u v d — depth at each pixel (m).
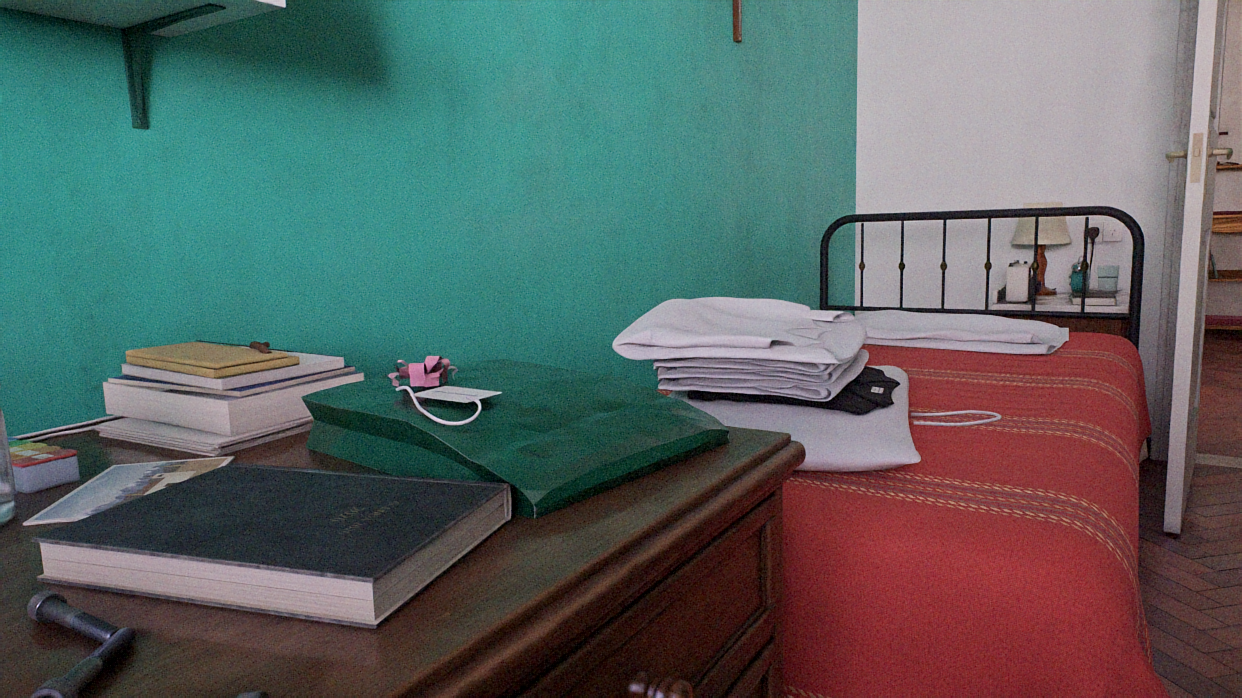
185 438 0.796
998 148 3.201
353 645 0.414
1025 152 3.153
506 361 0.940
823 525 1.107
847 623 1.067
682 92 2.156
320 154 1.216
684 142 2.179
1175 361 2.284
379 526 0.501
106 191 0.968
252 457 0.769
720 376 1.352
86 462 0.771
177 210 1.040
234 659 0.404
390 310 1.344
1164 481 2.809
